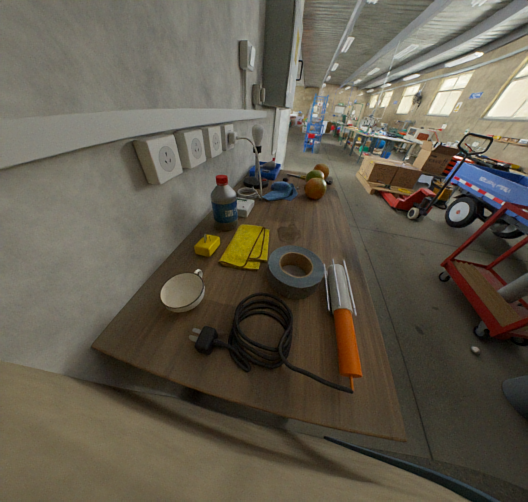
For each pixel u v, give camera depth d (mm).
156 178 316
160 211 382
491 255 1818
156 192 358
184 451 136
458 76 5062
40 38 140
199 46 365
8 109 133
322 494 121
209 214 614
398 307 1229
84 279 243
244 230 523
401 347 1004
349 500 120
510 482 578
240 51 559
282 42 764
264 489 108
